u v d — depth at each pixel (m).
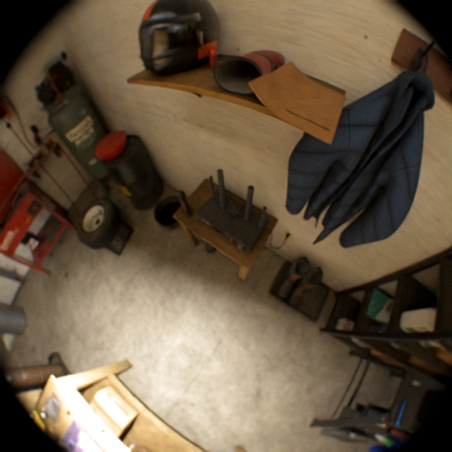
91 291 1.563
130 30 0.589
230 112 0.800
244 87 0.376
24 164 1.137
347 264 1.138
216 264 1.718
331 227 0.726
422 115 0.248
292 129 0.682
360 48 0.294
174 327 1.459
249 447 0.946
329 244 1.116
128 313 1.493
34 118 1.055
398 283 0.750
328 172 0.641
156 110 1.104
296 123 0.310
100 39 0.701
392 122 0.294
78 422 0.409
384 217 0.456
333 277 1.406
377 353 1.065
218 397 1.186
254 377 1.266
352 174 0.525
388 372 1.126
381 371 1.149
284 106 0.332
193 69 0.470
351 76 0.378
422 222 0.522
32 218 1.215
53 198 1.743
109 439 0.439
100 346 1.320
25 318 1.301
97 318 1.444
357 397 1.072
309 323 1.454
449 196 0.362
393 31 0.195
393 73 0.282
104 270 1.673
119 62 0.843
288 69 0.384
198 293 1.598
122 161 1.384
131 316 1.482
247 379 1.259
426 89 0.189
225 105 0.780
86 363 1.217
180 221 1.288
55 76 0.851
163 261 1.730
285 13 0.326
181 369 1.293
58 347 1.235
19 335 1.174
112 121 1.696
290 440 0.955
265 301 1.561
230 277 1.663
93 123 1.439
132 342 1.373
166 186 2.136
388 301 0.969
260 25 0.396
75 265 1.683
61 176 1.739
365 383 1.125
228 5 0.370
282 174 0.929
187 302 1.561
